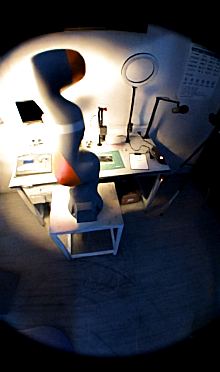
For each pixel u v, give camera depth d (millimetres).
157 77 1222
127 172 1231
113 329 1121
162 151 1924
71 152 619
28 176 1159
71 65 439
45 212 1817
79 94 1240
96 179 810
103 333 1098
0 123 1264
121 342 1053
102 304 1246
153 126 1614
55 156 641
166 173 2269
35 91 451
